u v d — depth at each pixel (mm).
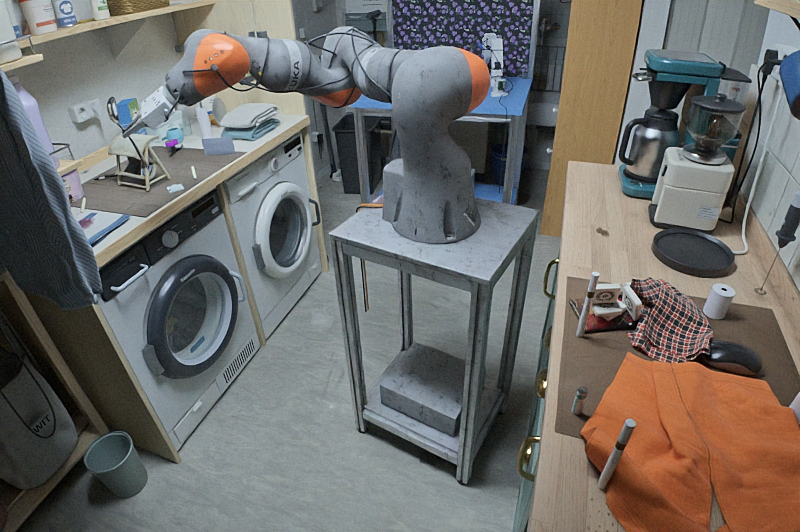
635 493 551
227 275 1736
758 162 1073
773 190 976
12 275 1130
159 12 1680
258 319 2065
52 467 1445
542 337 1857
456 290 2428
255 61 1174
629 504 554
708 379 717
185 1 1824
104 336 1295
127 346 1390
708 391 694
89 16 1667
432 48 999
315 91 1274
